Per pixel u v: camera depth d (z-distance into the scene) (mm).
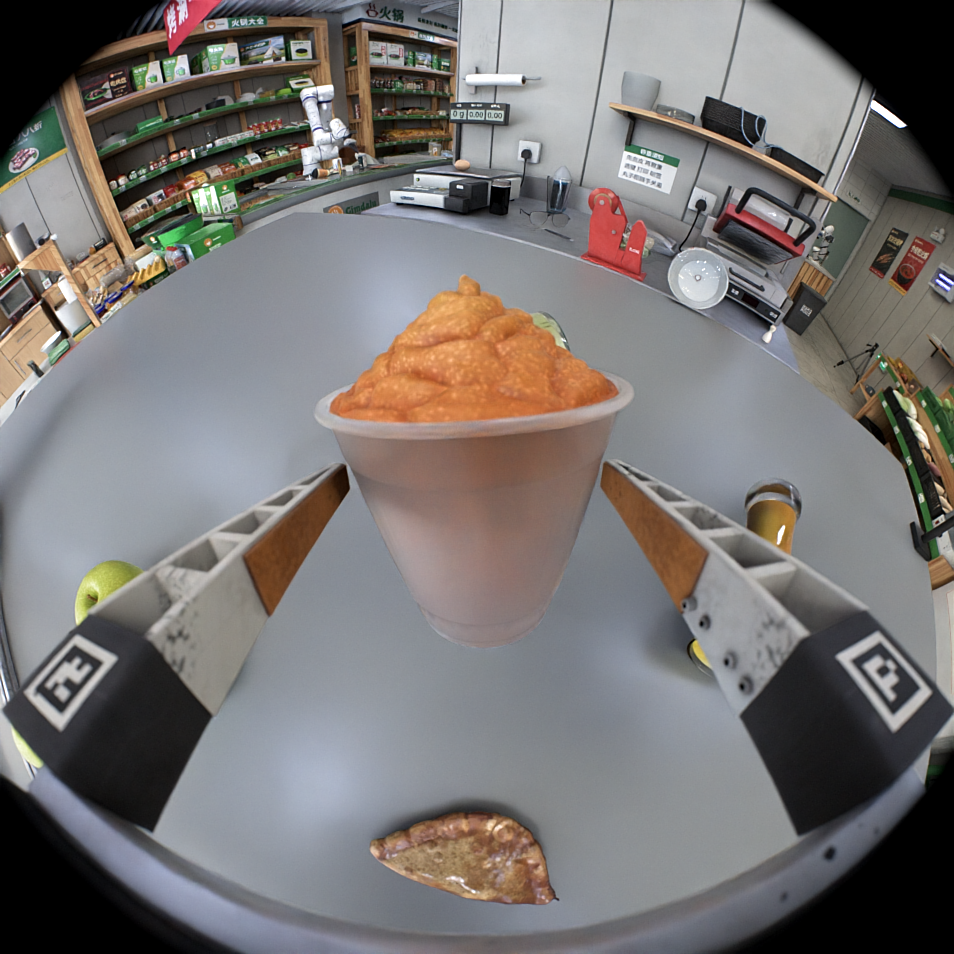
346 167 1750
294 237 665
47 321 1185
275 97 1659
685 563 54
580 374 79
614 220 588
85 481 261
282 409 326
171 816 108
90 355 424
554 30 478
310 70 1757
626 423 333
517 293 476
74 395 354
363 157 1784
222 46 871
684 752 164
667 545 61
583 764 167
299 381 350
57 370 410
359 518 263
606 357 395
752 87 335
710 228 722
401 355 80
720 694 185
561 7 388
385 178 1762
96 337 467
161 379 361
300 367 364
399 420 69
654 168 747
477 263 539
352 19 1408
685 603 51
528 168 993
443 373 74
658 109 576
